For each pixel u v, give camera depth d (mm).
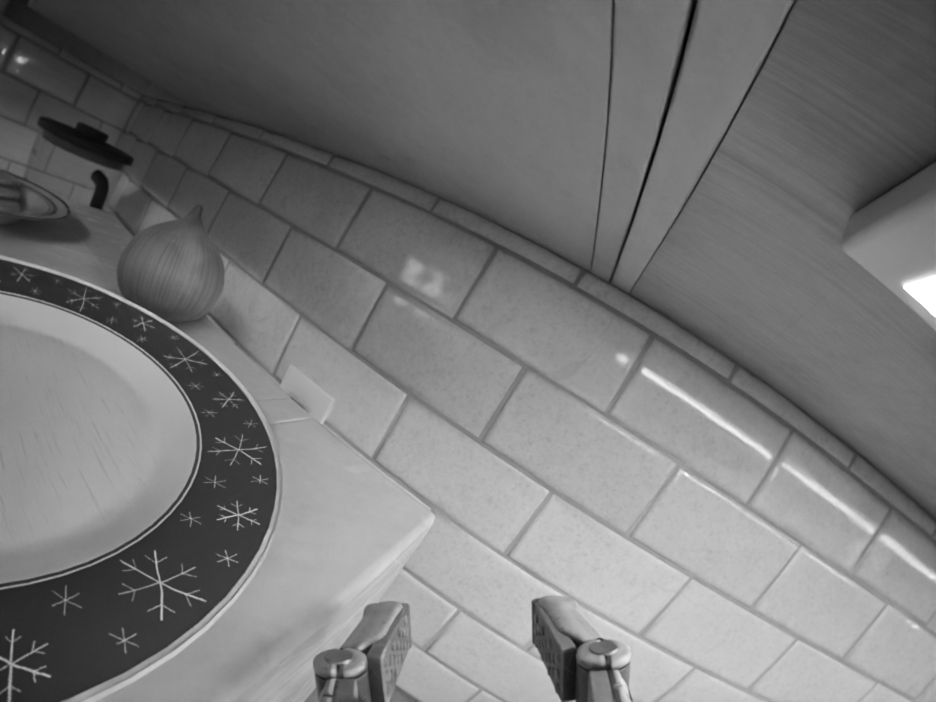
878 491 221
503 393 324
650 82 81
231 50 185
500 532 319
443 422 337
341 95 202
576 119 119
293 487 154
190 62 240
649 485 286
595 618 291
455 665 325
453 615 330
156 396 131
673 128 93
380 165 338
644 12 59
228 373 167
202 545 80
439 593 334
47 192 199
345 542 141
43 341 104
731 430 268
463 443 331
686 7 52
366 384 359
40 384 88
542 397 313
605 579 291
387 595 348
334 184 381
